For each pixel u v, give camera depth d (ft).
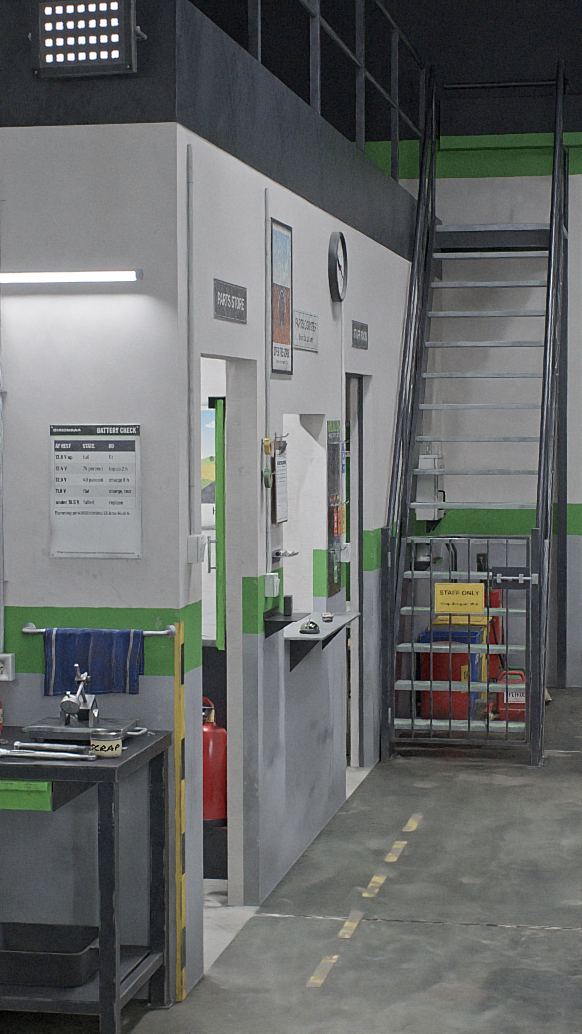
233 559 23.925
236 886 24.119
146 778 20.169
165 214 19.843
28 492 20.257
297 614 24.918
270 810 24.746
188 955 20.491
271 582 24.280
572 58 42.673
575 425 43.044
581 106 42.235
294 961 21.662
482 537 33.575
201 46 20.755
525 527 43.357
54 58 19.442
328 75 43.687
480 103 42.635
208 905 24.142
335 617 27.947
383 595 33.896
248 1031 19.213
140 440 19.994
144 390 19.973
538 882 25.281
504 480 43.393
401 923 23.264
